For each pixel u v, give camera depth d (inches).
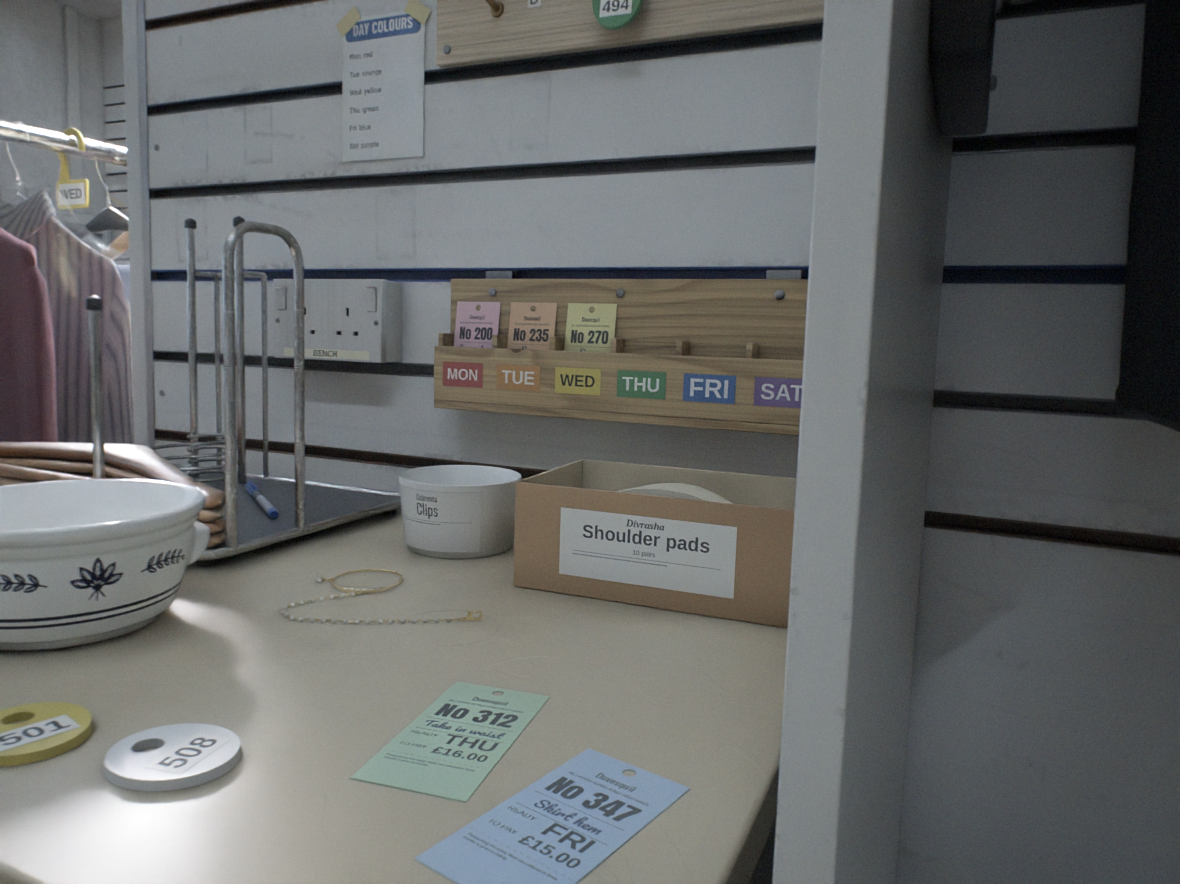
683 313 29.90
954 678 27.61
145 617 19.10
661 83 30.00
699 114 29.53
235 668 17.40
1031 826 27.02
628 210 30.94
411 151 34.61
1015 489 26.37
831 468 9.49
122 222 53.79
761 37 28.97
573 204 31.84
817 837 9.93
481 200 33.49
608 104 30.91
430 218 34.57
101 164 198.24
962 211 26.31
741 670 18.06
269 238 38.28
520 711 15.77
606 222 31.34
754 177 28.92
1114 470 25.21
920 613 27.88
